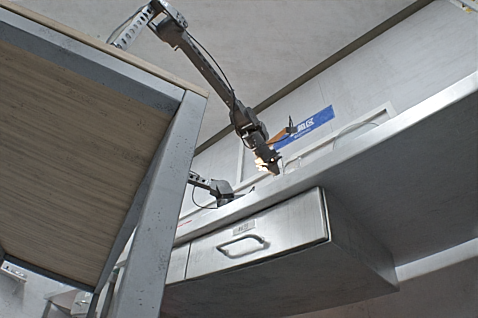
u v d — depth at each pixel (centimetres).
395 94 142.8
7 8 23.2
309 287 69.0
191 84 31.6
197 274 68.3
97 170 42.5
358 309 96.2
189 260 74.1
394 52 160.5
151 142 37.2
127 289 15.7
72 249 69.5
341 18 180.4
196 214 221.7
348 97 170.4
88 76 26.9
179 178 23.0
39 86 30.9
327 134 166.2
